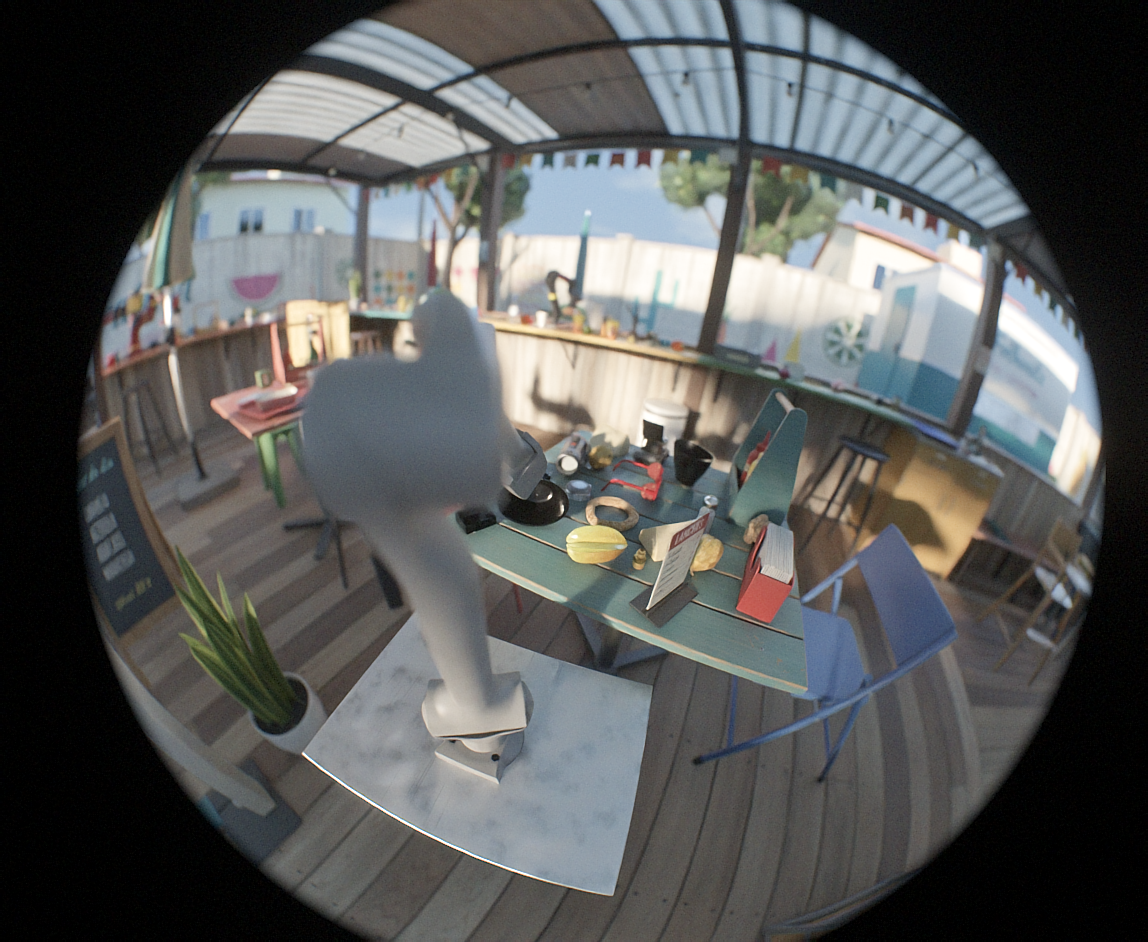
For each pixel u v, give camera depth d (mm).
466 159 2717
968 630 1310
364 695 388
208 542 1201
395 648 468
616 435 1018
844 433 2108
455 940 310
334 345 2070
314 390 93
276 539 1373
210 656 416
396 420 100
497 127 2117
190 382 1955
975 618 1393
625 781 351
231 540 1271
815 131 1371
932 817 481
